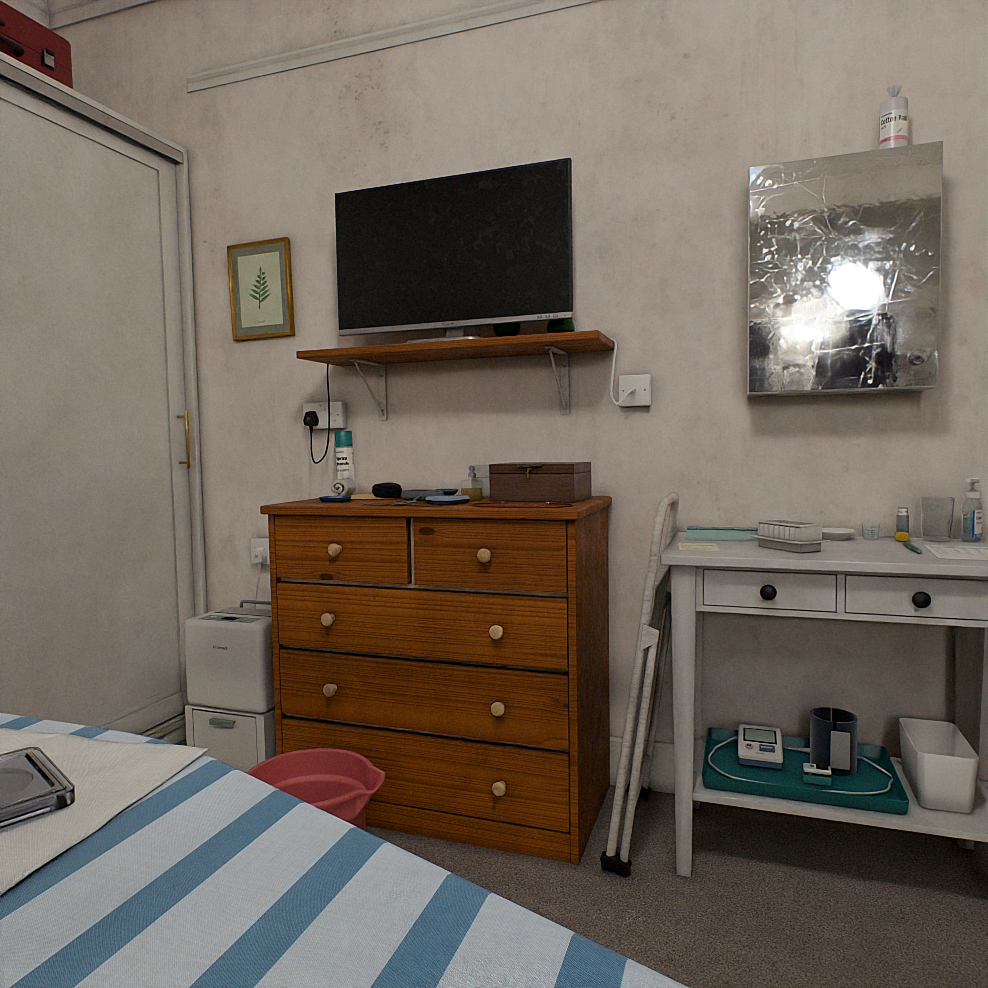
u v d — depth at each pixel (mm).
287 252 2381
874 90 1808
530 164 1945
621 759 1667
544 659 1726
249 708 2211
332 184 2332
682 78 1957
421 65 2204
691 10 1938
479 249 2008
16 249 1965
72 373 2130
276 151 2394
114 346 2272
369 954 220
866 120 1819
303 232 2380
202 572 2584
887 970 1372
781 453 1936
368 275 2128
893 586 1500
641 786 1869
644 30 1982
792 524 1627
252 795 322
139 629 2371
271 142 2398
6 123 1937
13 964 218
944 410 1803
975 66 1735
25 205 1989
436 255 2052
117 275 2281
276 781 1759
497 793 1756
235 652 2214
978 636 1728
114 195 2269
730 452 1979
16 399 1967
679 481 2030
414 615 1835
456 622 1797
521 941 225
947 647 1835
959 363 1786
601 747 2001
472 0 2138
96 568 2212
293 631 1961
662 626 2072
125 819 303
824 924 1505
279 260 2397
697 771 1776
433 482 2283
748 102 1906
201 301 2534
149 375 2405
